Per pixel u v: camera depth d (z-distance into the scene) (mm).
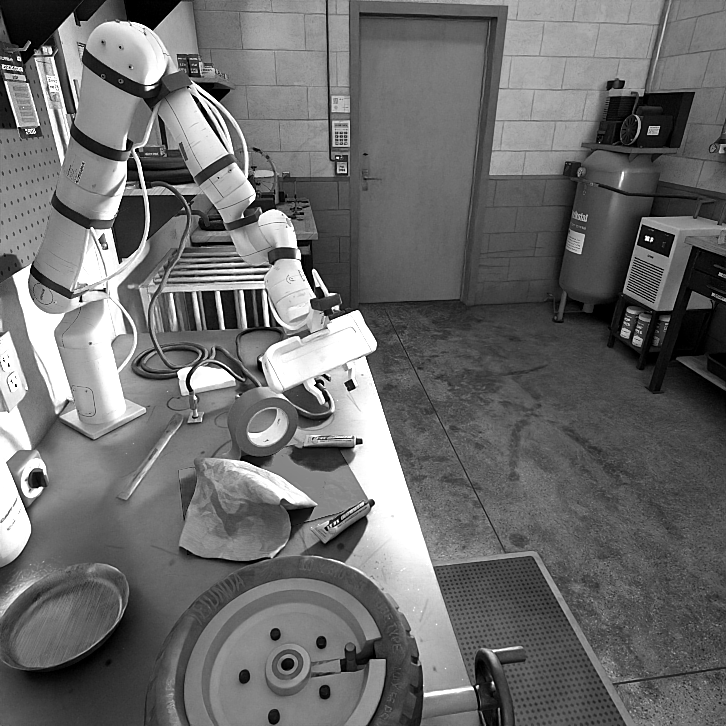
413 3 3224
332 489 873
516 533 1974
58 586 672
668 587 1755
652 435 2576
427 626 644
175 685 431
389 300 4295
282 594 523
